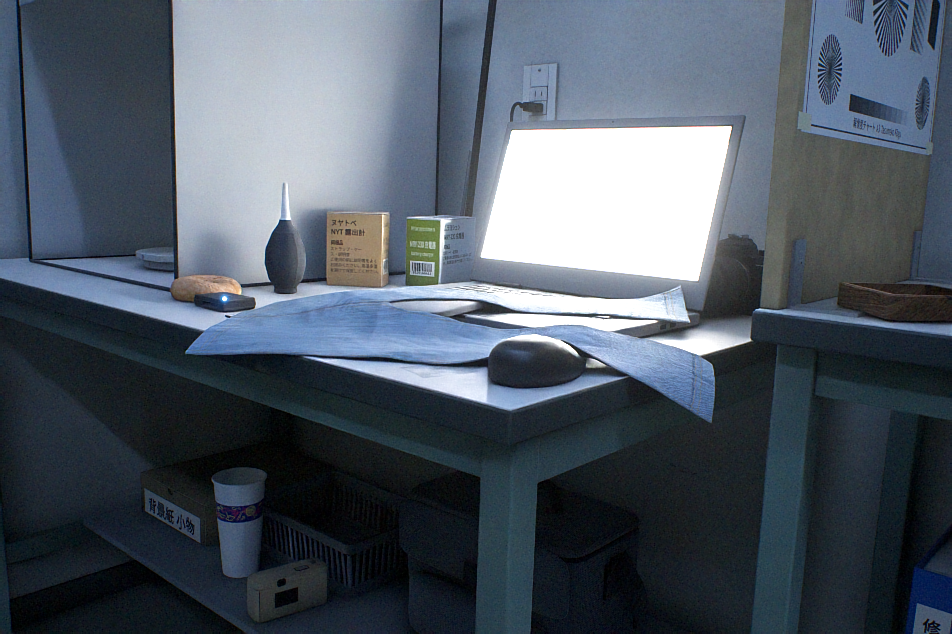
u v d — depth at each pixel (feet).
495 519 2.151
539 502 3.901
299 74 4.045
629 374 2.347
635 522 3.738
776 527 2.474
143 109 5.158
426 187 4.788
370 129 4.423
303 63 4.054
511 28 4.759
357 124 4.353
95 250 5.054
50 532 5.204
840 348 2.219
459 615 3.761
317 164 4.197
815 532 3.889
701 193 3.365
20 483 5.224
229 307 3.242
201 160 3.721
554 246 3.772
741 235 3.617
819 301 2.587
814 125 2.368
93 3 4.847
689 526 4.328
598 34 4.387
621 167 3.633
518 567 2.168
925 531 3.568
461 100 5.064
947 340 2.045
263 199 3.989
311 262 4.251
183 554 4.860
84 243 4.998
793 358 2.389
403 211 4.679
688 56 4.066
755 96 3.868
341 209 4.349
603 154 3.707
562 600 3.402
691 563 4.342
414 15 4.545
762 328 2.356
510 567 2.143
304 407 2.681
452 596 3.793
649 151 3.561
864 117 2.679
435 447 2.299
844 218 2.665
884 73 2.773
